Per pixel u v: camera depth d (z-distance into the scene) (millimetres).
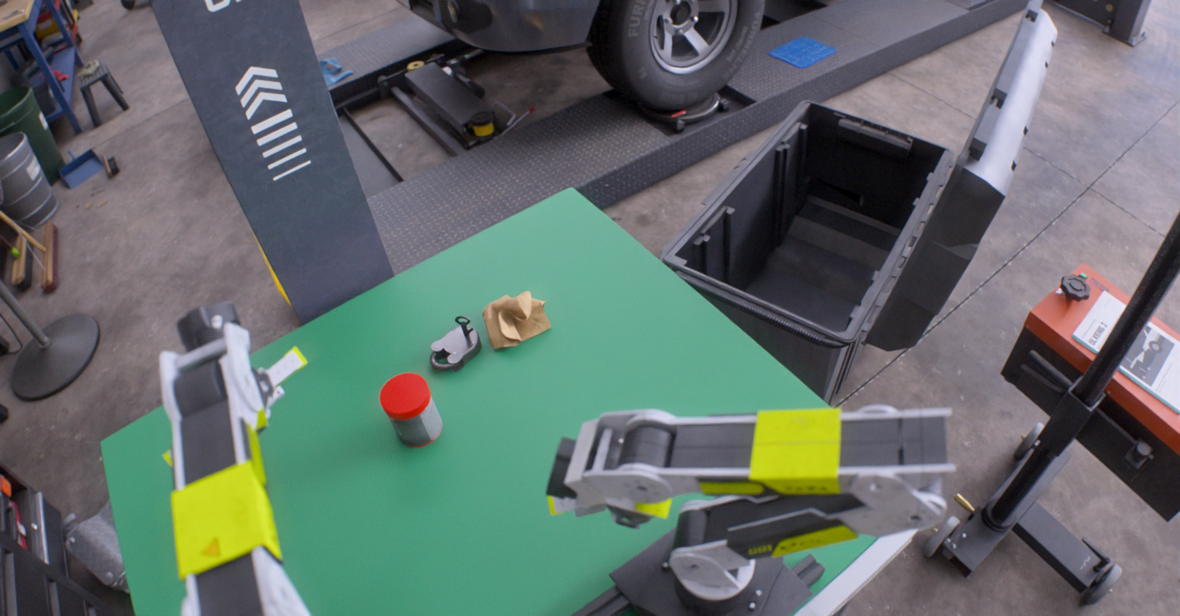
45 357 2455
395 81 3573
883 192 2375
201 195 3219
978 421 2007
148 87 4281
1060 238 2520
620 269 1309
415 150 3258
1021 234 2552
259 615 400
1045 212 2631
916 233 1857
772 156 2211
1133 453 1212
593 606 856
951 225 1241
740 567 781
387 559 950
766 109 3044
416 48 3655
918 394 2100
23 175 3061
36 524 1701
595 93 3467
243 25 1018
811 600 864
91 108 3911
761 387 1102
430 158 3198
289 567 947
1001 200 1168
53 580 1402
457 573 931
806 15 3582
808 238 2518
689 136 2856
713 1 2739
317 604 906
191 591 411
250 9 1009
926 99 3257
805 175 2545
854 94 3313
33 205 3174
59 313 2730
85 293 2804
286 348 1244
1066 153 2905
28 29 3435
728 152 3035
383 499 1018
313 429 1115
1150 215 2577
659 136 2850
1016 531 1693
